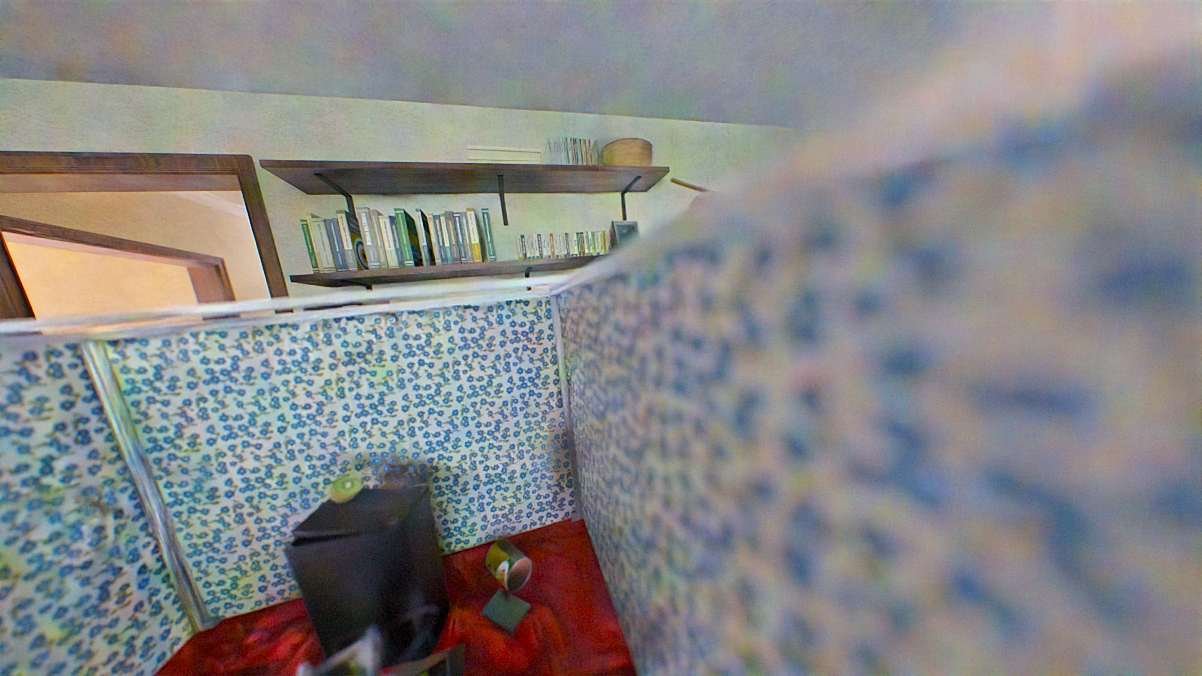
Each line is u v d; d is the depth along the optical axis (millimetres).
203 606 663
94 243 1342
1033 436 72
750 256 150
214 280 1921
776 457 152
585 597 643
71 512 506
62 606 480
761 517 168
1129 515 61
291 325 644
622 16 915
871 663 118
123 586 555
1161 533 58
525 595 663
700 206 155
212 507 648
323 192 1107
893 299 96
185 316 459
